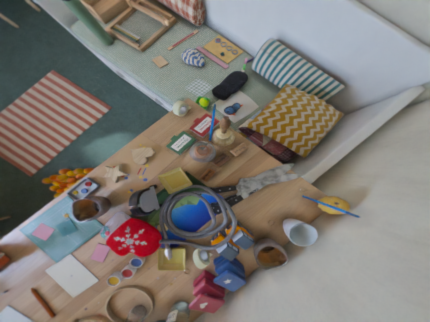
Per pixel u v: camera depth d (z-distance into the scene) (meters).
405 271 0.186
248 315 0.271
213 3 0.607
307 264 0.278
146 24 0.708
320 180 0.488
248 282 0.333
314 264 0.269
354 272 0.220
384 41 0.395
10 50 1.160
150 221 0.356
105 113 1.129
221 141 0.343
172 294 0.346
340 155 0.423
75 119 1.120
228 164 0.366
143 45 0.680
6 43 1.164
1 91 1.139
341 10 0.395
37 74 1.148
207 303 0.285
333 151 0.427
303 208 0.359
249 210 0.358
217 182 0.363
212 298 0.289
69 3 0.513
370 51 0.431
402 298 0.169
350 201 0.334
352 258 0.237
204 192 0.336
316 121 0.463
